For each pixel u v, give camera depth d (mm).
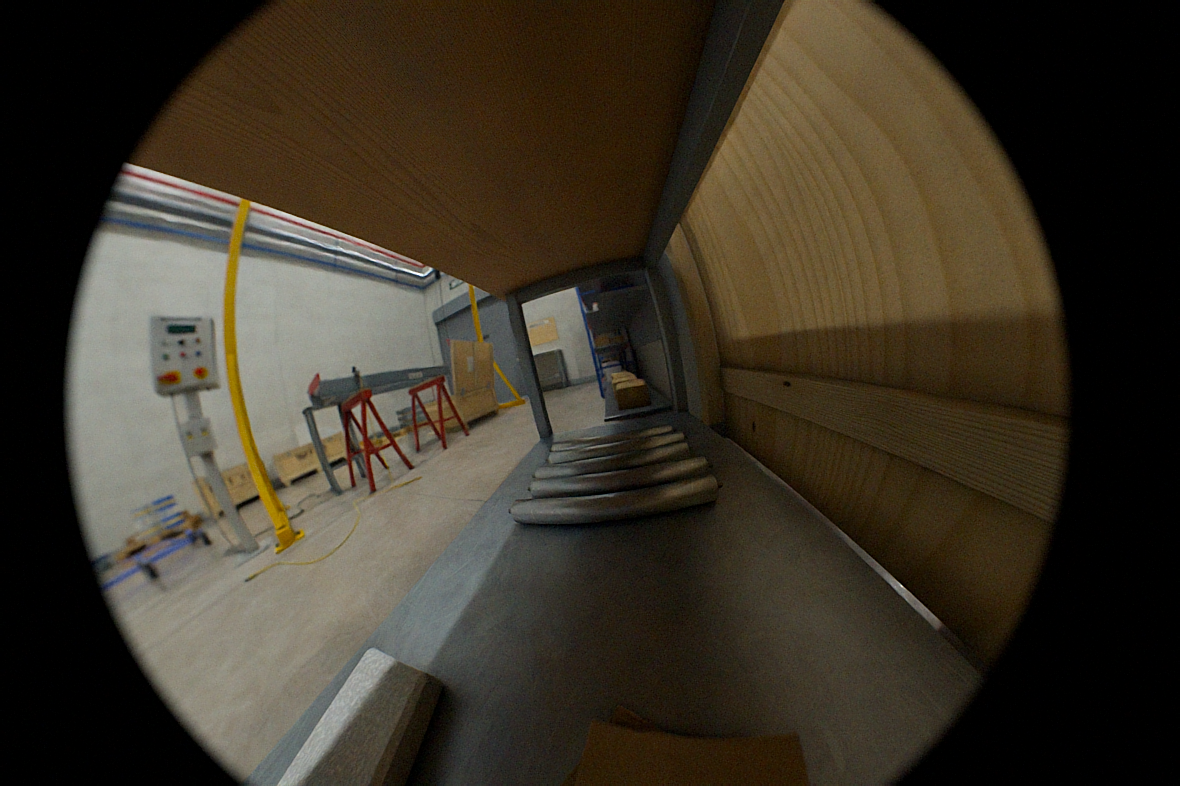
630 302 1095
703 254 544
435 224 278
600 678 83
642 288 868
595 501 316
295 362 1773
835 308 160
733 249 382
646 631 120
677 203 286
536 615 162
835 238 108
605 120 132
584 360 4951
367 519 634
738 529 198
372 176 113
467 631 136
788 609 72
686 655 82
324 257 2016
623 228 462
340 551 393
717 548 187
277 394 1438
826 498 209
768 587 104
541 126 136
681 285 634
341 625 150
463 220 302
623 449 508
